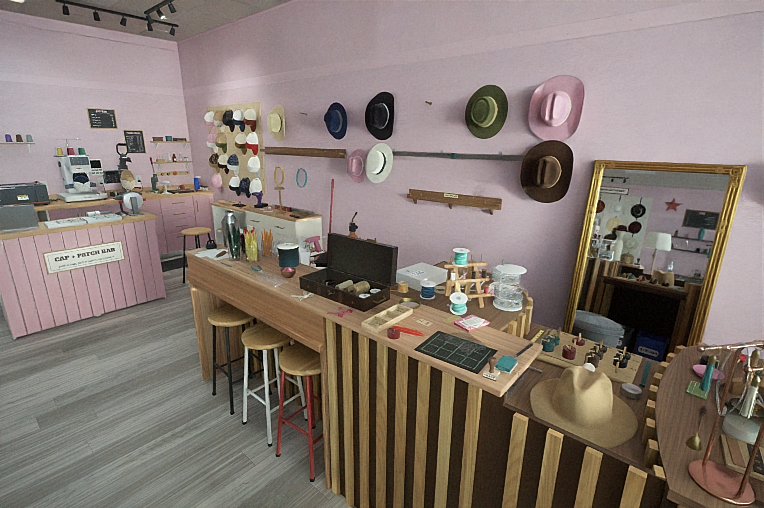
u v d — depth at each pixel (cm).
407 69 316.9
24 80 451.8
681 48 203.8
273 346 208.7
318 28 372.8
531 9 247.0
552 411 123.2
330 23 361.6
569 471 107.5
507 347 138.4
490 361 118.4
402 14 309.1
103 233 364.7
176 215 551.5
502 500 125.0
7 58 438.3
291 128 431.5
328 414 182.2
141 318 372.4
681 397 121.6
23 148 462.5
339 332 163.8
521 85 260.7
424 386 134.6
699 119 204.8
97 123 511.1
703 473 92.6
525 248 282.1
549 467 109.0
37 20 450.8
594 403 116.1
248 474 201.0
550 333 173.1
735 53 191.1
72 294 355.3
